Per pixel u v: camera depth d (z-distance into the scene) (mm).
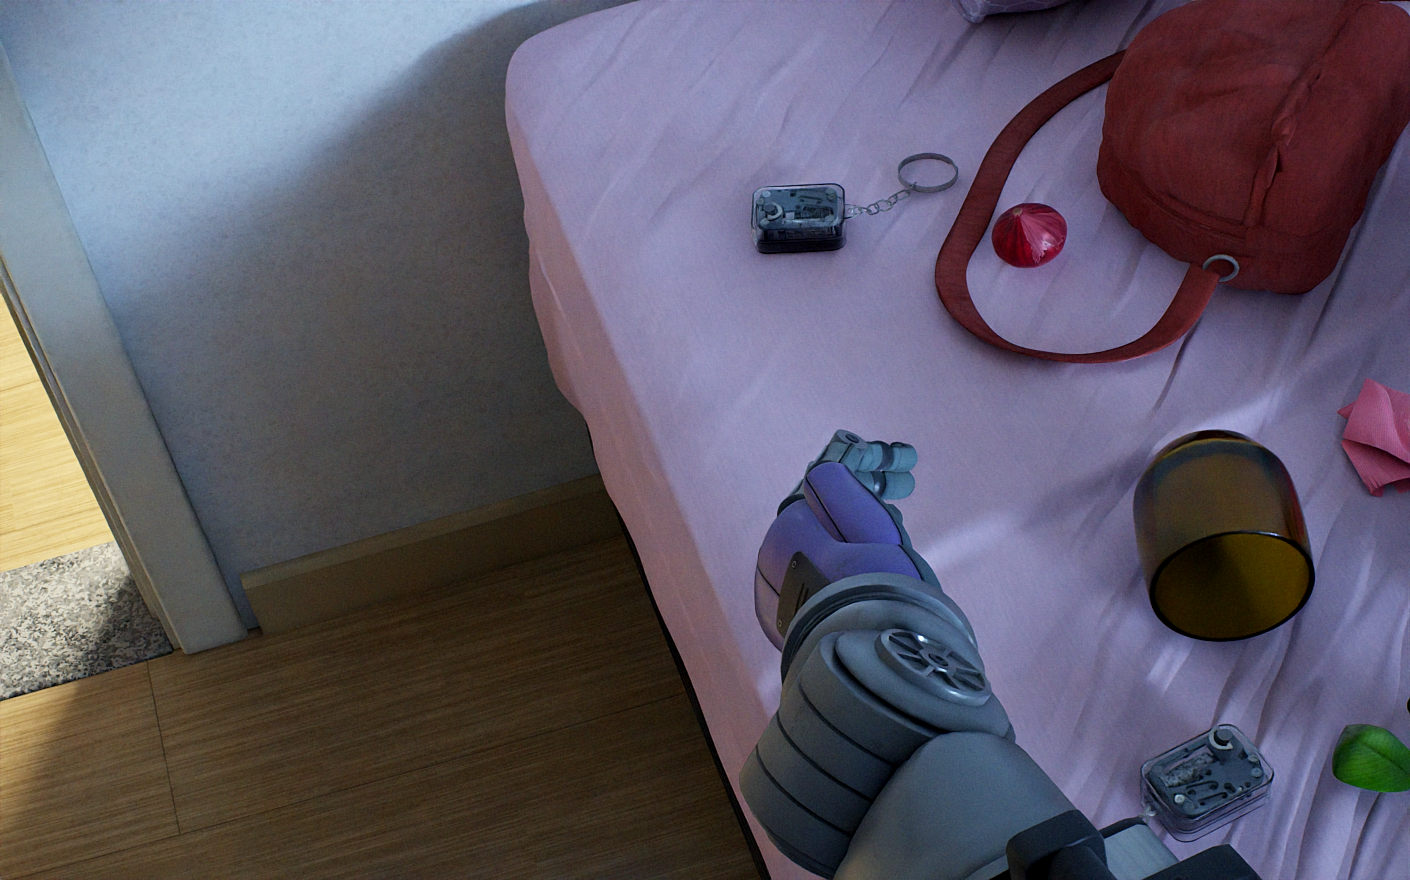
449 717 1822
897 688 687
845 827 688
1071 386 1228
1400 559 1118
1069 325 1262
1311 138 1217
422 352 1752
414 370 1763
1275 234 1208
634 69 1471
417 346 1747
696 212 1363
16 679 1893
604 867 1704
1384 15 1284
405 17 1540
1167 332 1238
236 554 1846
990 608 1126
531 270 1616
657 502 1281
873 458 914
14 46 1466
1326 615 1100
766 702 1118
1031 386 1231
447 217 1669
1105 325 1259
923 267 1310
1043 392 1227
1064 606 1123
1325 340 1230
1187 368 1230
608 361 1321
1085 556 1144
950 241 1318
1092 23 1454
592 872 1702
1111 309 1268
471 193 1660
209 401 1726
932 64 1439
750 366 1268
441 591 1917
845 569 819
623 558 1920
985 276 1299
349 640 1890
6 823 1791
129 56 1498
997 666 1101
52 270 1586
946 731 683
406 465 1830
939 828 637
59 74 1491
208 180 1586
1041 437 1204
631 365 1293
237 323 1682
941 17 1474
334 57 1546
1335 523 1141
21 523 2029
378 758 1800
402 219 1659
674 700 1809
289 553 1862
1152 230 1273
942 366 1252
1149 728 1066
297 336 1707
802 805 693
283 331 1700
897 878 636
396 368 1756
